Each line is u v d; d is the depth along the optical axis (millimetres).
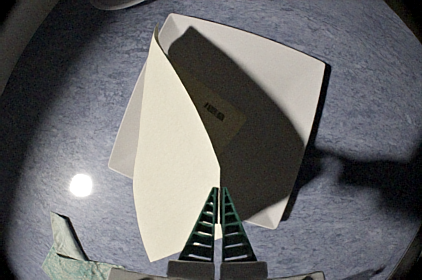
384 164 296
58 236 316
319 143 306
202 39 311
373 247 288
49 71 337
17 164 332
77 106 328
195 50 315
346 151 303
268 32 319
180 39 314
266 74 308
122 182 317
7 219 328
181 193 229
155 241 252
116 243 312
